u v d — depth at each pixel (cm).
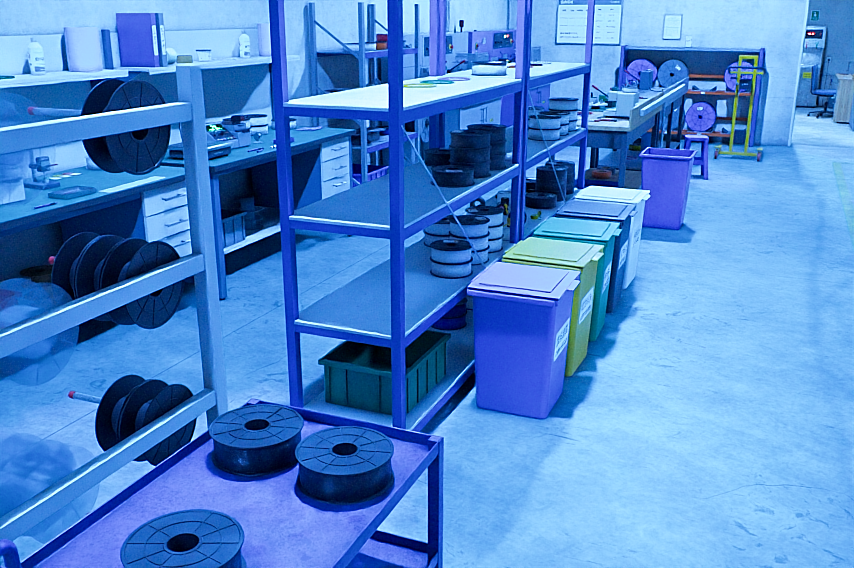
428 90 351.8
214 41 591.8
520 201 440.4
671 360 433.1
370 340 316.0
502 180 402.9
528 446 346.6
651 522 294.7
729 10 1123.1
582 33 1204.8
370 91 346.8
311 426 192.9
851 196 827.1
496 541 284.0
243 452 171.0
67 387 399.9
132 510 159.9
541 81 445.5
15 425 362.7
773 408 380.3
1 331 147.9
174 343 453.8
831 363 429.5
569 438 353.2
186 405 198.5
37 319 153.7
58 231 485.3
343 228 306.6
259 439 173.4
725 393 395.3
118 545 149.3
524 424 365.3
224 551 137.1
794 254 625.4
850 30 1591.5
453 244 387.9
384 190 361.0
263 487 167.9
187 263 190.9
